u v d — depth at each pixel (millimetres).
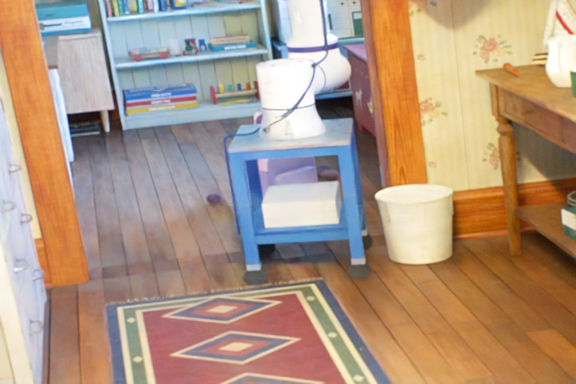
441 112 4532
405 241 4406
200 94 7435
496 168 4628
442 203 4368
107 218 5355
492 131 4580
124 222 5272
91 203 5622
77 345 3936
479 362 3549
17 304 3338
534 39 4491
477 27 4450
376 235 4800
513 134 4595
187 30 7306
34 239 4471
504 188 4354
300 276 4405
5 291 3295
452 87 4507
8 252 3415
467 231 4671
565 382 3372
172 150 6539
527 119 3974
